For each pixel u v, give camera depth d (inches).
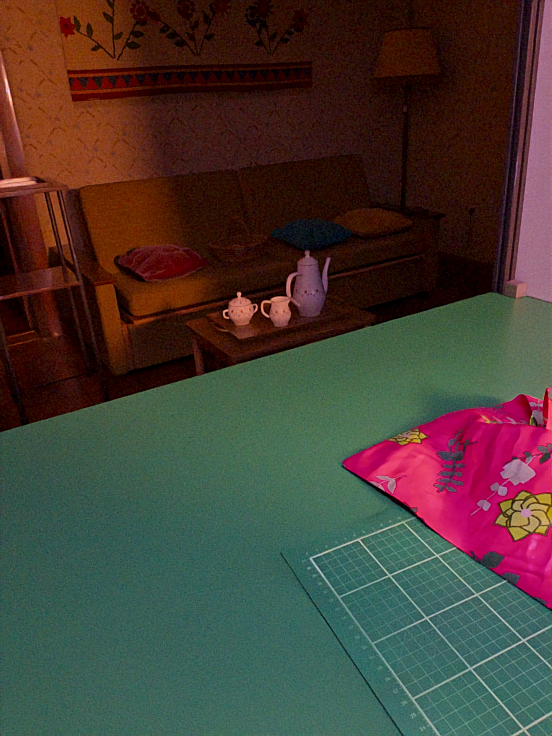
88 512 23.92
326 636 17.86
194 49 135.18
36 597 19.94
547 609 18.22
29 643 18.24
